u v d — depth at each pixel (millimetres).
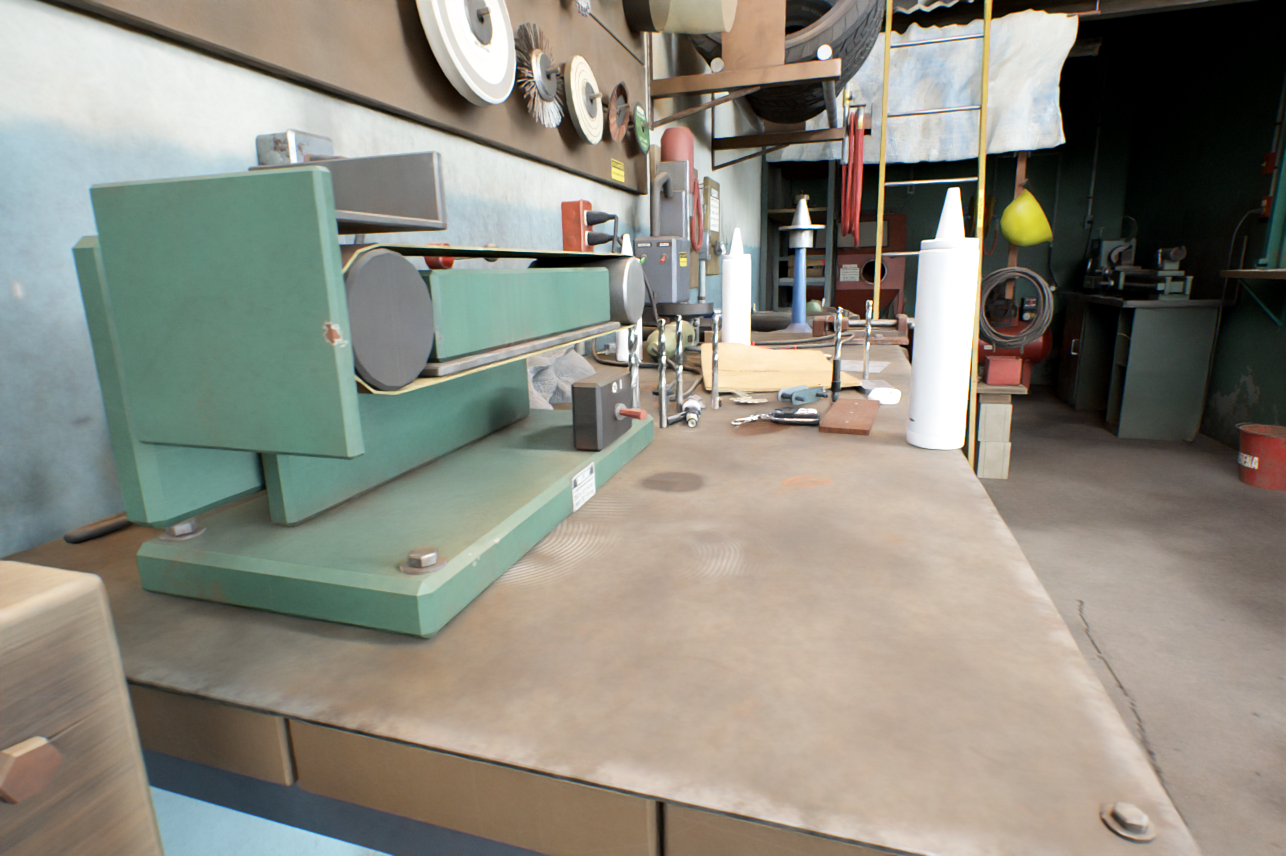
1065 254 5508
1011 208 2746
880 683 272
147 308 268
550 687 275
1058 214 5463
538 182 1178
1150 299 3921
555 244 1256
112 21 496
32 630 168
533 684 277
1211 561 2348
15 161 442
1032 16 2567
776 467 568
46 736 172
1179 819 202
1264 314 3467
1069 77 5249
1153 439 3931
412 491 434
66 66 469
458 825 250
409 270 300
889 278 5399
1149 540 2536
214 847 605
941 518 446
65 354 475
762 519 452
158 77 531
